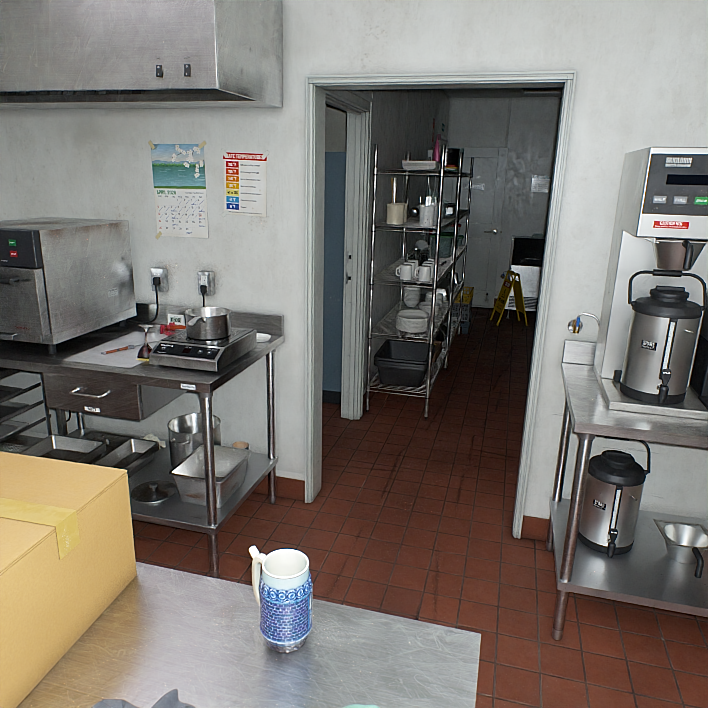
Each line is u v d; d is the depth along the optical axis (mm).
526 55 2326
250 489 2765
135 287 3080
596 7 2223
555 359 2615
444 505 3150
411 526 2954
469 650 999
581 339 2563
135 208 2956
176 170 2842
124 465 2889
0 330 2482
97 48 2130
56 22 2144
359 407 4200
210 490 2407
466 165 7486
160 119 2795
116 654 974
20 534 899
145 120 2816
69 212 3062
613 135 2322
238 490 2739
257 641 1008
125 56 2110
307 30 2515
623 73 2257
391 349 4736
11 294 2416
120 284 2875
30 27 2175
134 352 2578
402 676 944
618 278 2185
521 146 7390
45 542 902
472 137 7510
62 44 2161
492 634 2267
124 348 2596
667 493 2645
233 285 2929
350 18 2458
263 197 2765
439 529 2934
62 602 953
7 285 2409
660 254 1976
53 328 2477
